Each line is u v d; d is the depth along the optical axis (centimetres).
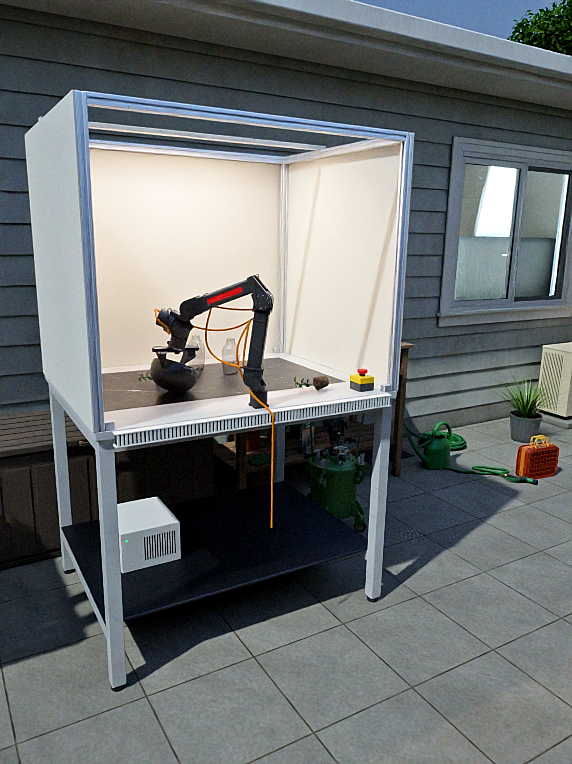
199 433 193.9
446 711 197.7
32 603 251.1
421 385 466.1
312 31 314.6
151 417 195.7
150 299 270.5
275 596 259.1
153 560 236.3
